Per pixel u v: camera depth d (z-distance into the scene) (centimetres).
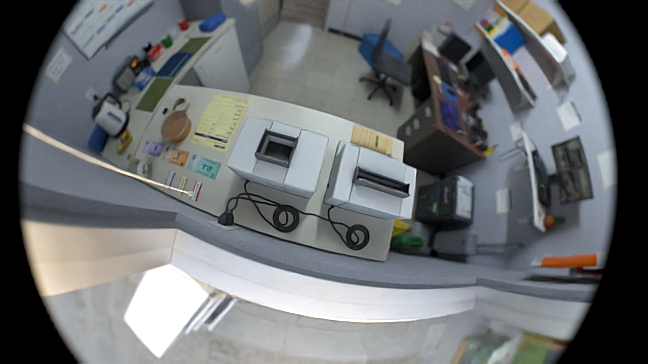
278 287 32.0
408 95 202.4
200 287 77.3
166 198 48.1
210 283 29.8
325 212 62.1
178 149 58.9
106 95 38.6
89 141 41.9
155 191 50.3
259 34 147.4
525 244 56.1
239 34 115.8
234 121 65.2
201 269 30.2
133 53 53.4
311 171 47.1
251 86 172.0
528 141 53.8
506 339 84.7
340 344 123.0
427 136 118.2
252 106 67.9
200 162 59.2
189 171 58.1
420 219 152.9
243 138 46.6
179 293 73.2
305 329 124.0
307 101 175.7
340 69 194.9
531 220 56.0
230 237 37.6
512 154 81.9
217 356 100.4
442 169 156.2
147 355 73.1
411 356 123.0
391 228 64.0
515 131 78.5
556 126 37.2
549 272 29.5
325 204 62.8
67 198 6.3
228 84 124.2
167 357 82.7
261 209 59.3
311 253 49.2
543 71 37.3
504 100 88.2
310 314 31.3
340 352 120.3
